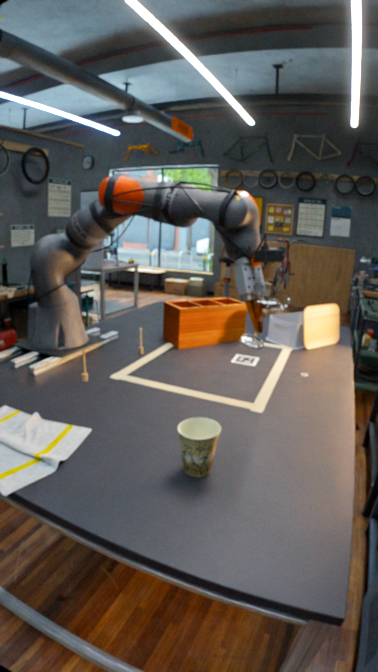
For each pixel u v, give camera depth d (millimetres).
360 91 4948
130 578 1338
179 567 523
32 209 3512
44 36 3628
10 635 990
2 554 1354
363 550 1486
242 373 1340
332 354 1600
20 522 1564
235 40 3634
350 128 5818
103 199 1049
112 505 653
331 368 1427
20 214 3378
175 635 1092
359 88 4838
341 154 6021
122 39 3890
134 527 603
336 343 1771
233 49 3678
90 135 7963
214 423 783
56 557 1396
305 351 1625
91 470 752
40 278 1298
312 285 6872
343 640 1046
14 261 3433
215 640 1077
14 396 1050
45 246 1272
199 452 729
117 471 757
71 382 1182
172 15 3318
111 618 1139
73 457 791
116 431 914
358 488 1944
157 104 5344
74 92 5789
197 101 5087
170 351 1538
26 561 1344
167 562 531
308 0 2791
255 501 686
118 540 569
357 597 1232
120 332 1769
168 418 996
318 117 5987
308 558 541
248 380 1280
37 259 1272
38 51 2917
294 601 459
